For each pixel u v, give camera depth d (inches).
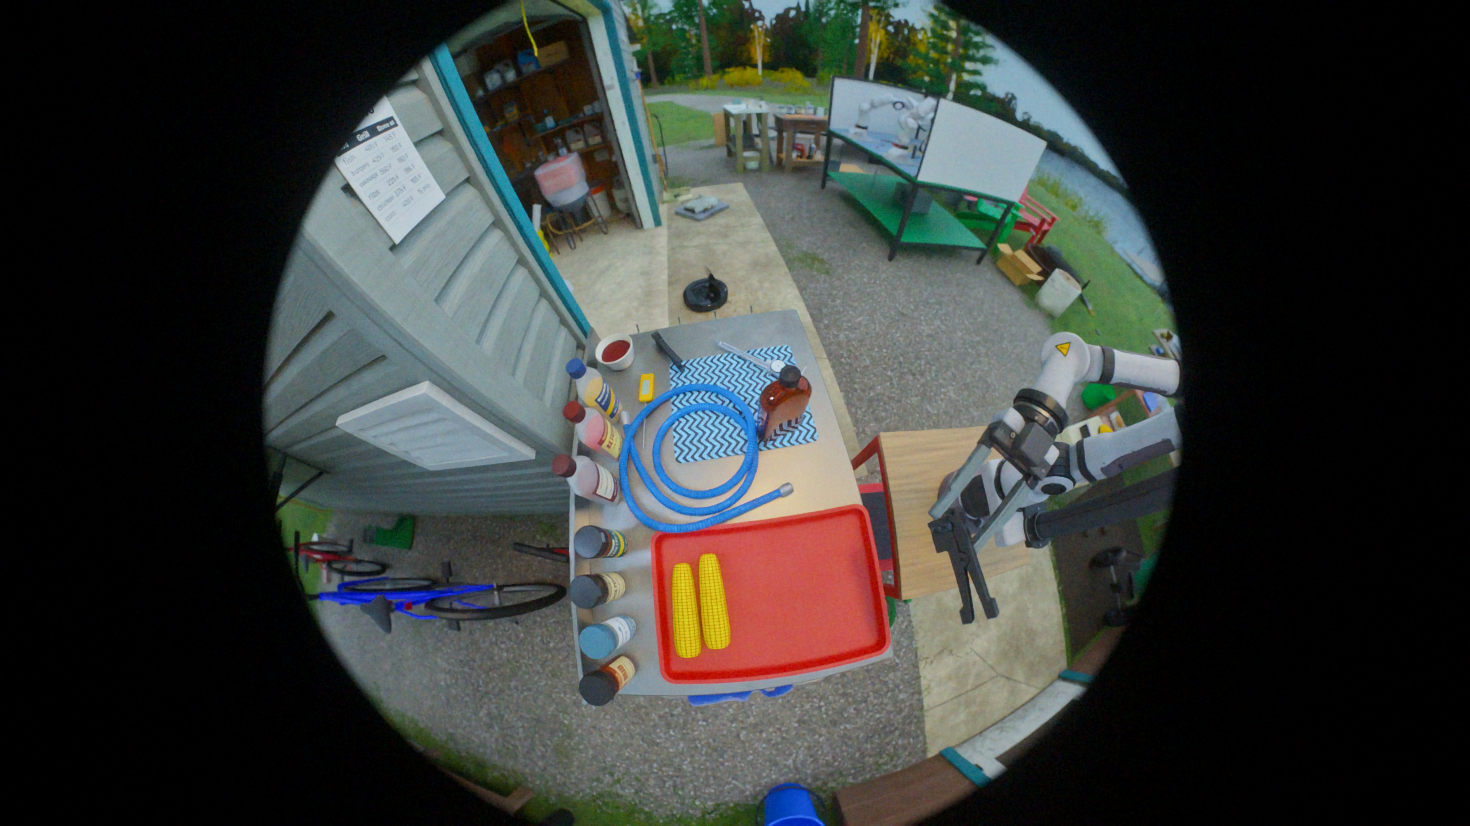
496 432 17.86
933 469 24.66
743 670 15.32
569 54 50.24
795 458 22.67
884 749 28.13
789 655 15.70
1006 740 18.69
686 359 28.12
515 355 18.89
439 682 34.46
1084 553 36.59
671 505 20.98
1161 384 4.16
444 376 12.31
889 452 26.02
